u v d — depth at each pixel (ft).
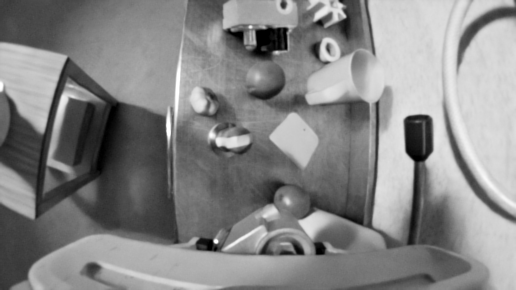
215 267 0.289
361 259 0.303
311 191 1.472
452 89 0.762
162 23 3.431
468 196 0.859
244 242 0.436
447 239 0.950
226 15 1.101
